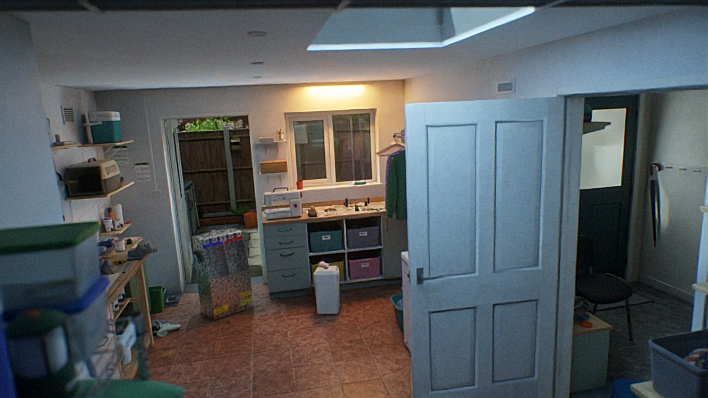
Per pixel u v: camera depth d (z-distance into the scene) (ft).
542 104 8.520
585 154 15.227
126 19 5.114
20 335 2.421
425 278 8.580
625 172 15.604
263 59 9.326
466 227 8.751
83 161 14.180
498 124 8.492
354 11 8.314
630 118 15.258
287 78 14.434
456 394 9.396
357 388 10.938
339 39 8.353
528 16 6.138
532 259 9.108
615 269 16.260
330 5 4.026
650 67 6.659
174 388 3.817
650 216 15.758
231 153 29.309
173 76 11.914
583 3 4.469
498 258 8.995
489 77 11.260
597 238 15.918
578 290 12.051
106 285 3.319
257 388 11.141
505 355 9.424
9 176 4.324
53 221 5.137
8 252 2.744
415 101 16.664
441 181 8.497
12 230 3.223
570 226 9.270
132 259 12.338
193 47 7.328
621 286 12.267
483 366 9.376
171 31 5.930
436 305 8.944
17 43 4.683
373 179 18.642
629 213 15.952
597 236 15.903
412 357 9.072
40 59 7.769
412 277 8.750
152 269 17.134
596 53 7.683
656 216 15.514
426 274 8.785
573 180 9.089
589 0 4.286
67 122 13.133
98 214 15.059
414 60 10.987
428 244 8.716
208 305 15.127
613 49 7.313
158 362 12.576
